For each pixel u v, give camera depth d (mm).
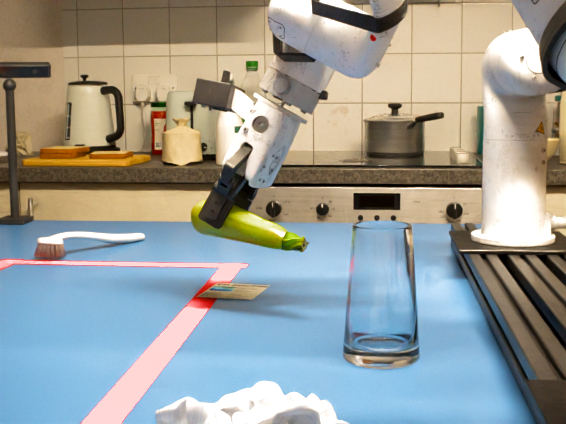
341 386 837
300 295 1211
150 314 1112
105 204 2300
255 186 1101
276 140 1084
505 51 1226
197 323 1067
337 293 1221
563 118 2248
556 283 1084
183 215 2280
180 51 2798
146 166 2290
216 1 2765
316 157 2471
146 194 2284
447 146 2740
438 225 1822
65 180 2279
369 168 2191
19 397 808
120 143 2858
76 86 2603
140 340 996
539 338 853
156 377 866
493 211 1328
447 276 1326
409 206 2186
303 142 2790
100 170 2264
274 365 903
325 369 889
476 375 865
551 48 525
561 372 750
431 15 2695
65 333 1025
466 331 1024
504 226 1319
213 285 1272
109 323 1069
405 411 770
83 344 980
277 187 2218
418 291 1229
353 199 2199
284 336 1010
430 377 861
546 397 665
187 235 1716
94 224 1864
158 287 1264
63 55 2843
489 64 1299
